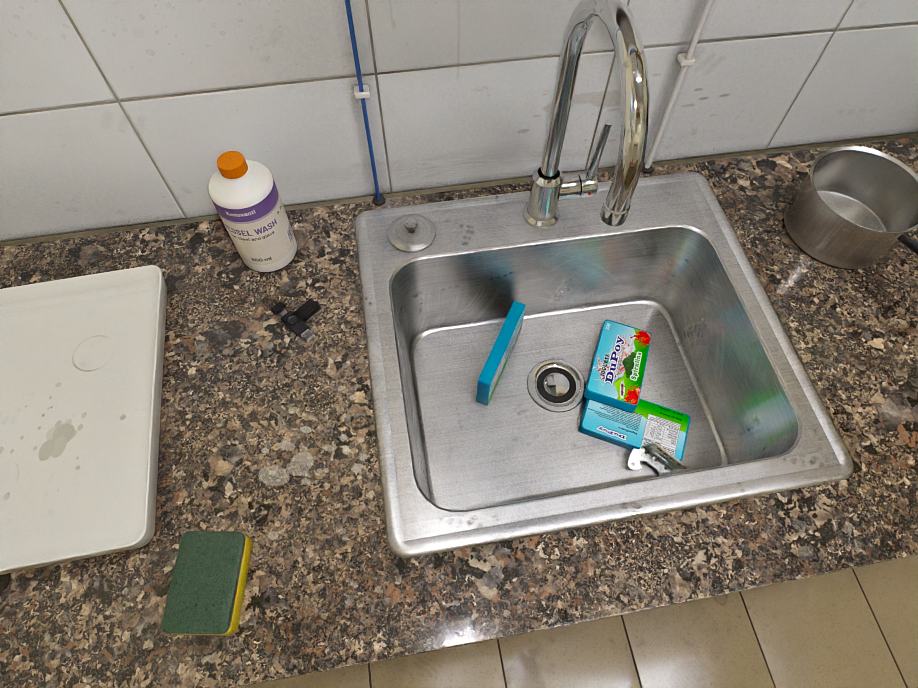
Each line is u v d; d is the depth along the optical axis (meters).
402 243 0.803
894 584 1.395
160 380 0.692
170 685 0.546
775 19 0.714
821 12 0.715
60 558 0.569
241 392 0.699
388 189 0.854
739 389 0.793
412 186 0.857
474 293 0.887
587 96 0.769
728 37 0.725
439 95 0.730
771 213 0.848
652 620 1.354
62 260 0.797
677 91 0.767
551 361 0.914
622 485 0.643
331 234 0.822
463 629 0.572
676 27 0.701
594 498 0.636
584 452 0.841
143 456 0.655
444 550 0.608
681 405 0.879
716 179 0.882
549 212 0.808
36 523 0.617
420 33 0.654
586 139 0.835
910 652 1.321
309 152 0.772
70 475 0.643
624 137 0.491
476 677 1.294
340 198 0.853
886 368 0.721
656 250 0.875
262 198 0.683
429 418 0.866
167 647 0.562
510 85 0.734
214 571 0.567
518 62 0.708
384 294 0.769
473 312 0.927
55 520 0.618
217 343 0.733
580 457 0.837
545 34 0.681
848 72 0.806
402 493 0.637
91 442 0.663
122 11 0.579
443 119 0.762
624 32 0.473
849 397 0.701
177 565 0.570
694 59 0.727
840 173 0.837
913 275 0.794
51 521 0.618
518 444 0.847
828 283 0.786
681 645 1.328
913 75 0.830
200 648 0.562
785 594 1.383
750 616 1.359
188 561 0.572
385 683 1.287
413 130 0.770
